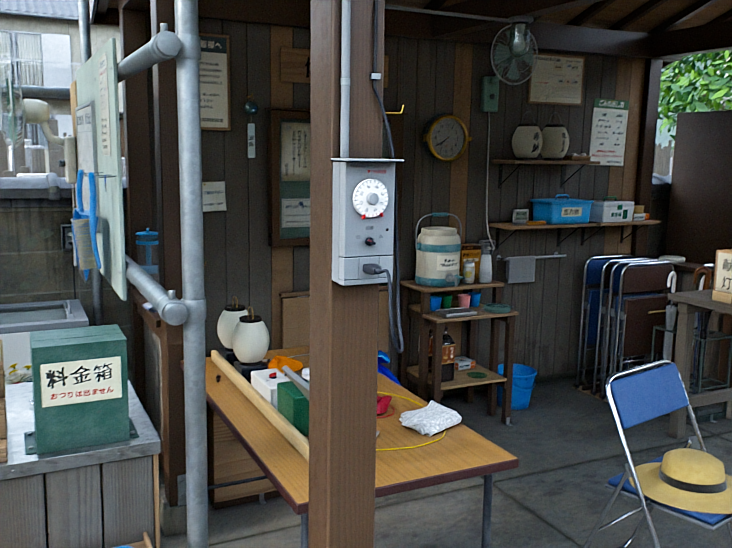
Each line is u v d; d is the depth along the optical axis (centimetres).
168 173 276.4
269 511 317.1
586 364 500.8
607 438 404.9
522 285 466.4
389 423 225.2
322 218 136.4
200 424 172.0
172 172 277.0
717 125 480.7
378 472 191.0
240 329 257.7
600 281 480.8
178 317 163.1
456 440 213.0
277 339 398.3
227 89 364.8
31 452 168.6
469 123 430.8
